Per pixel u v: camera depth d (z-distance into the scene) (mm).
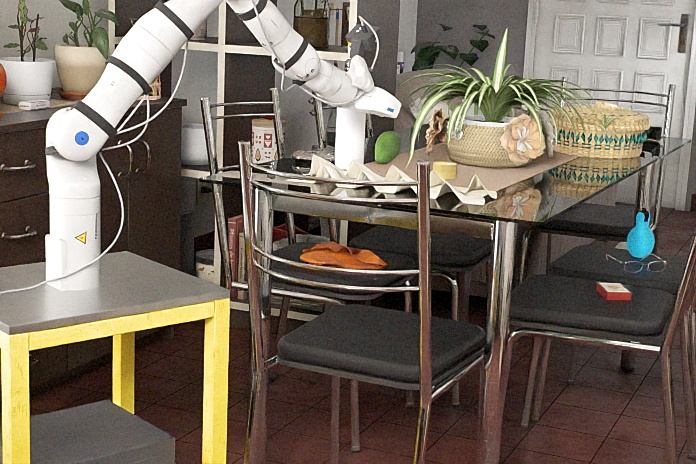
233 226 4104
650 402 3602
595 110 3327
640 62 6719
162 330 4026
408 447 3174
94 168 2255
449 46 6742
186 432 3212
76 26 3776
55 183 2198
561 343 4155
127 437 2323
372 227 4104
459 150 3033
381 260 3226
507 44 7002
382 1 3939
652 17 6650
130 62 2175
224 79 3992
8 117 3216
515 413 3460
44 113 3335
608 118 3063
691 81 6609
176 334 4068
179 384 3580
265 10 2349
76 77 3682
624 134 3276
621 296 2986
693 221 6454
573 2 6810
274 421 3317
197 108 4991
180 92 4854
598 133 3269
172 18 2185
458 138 3010
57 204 2200
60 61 3684
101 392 3486
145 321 2167
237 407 3412
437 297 4686
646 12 6659
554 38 6882
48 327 2038
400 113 4606
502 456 3142
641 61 6716
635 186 6850
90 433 2335
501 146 2985
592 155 3287
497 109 3051
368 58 3890
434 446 3189
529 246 4288
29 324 2014
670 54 6646
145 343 3949
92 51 3669
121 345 2549
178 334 4069
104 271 2374
